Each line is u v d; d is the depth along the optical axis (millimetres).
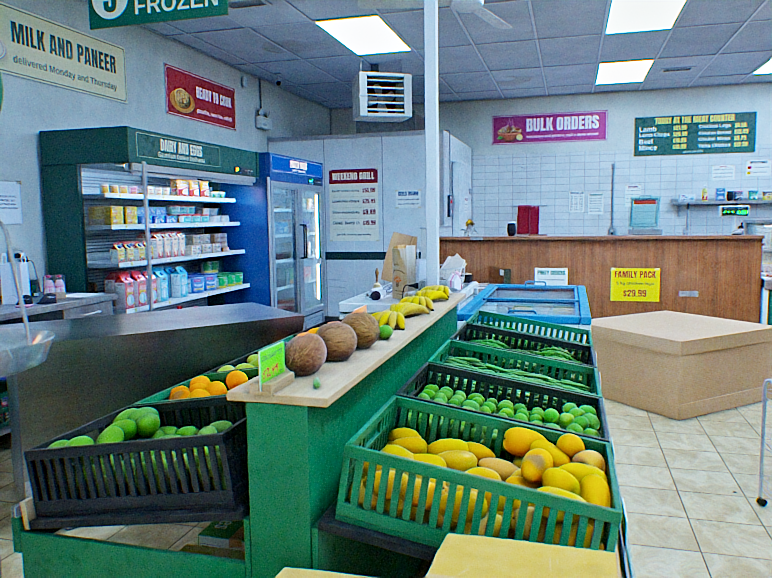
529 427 1631
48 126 4639
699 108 8652
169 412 1916
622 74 7823
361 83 6661
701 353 4357
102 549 1528
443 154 7430
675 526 2840
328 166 7819
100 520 1521
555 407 2081
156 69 5835
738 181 8613
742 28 5935
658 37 6228
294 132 8761
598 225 9145
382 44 6318
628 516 2941
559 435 1613
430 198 3408
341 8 5241
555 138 9174
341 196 7814
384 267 4586
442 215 7504
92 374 2896
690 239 5790
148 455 1495
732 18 5645
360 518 1365
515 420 1666
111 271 5050
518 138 9310
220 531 2249
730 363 4515
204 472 1459
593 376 2323
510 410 1942
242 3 5044
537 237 6087
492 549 1148
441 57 6899
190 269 6101
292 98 8683
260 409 1377
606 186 9063
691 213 8807
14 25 4333
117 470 1523
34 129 4518
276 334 3395
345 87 8420
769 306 5666
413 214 7599
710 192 8718
